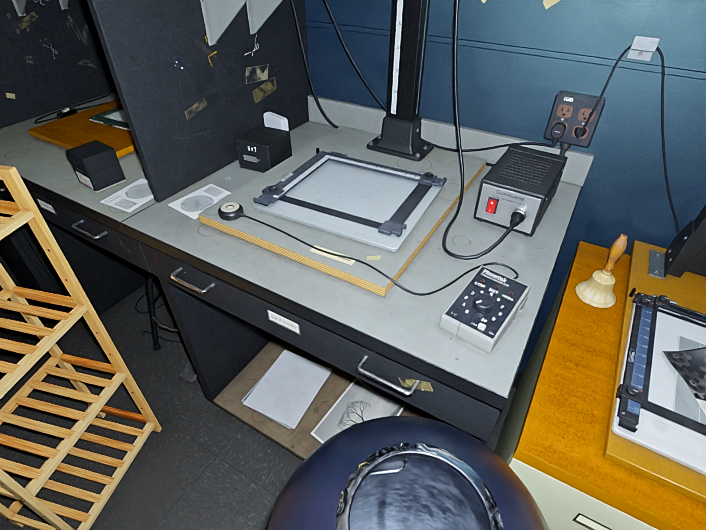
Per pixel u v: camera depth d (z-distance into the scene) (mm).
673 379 708
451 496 755
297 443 1295
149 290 1552
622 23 840
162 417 1487
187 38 892
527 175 858
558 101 941
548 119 1013
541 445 650
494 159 1120
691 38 798
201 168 1046
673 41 814
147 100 861
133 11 776
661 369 724
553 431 668
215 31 921
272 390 1435
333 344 776
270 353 1563
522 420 758
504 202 849
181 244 849
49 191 1024
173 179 984
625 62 867
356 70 1203
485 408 651
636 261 973
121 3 753
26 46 1311
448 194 952
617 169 995
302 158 1091
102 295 1844
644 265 962
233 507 1259
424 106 1158
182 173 1001
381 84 1187
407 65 981
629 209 1030
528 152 947
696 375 712
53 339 957
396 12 926
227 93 1037
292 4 1057
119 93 818
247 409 1384
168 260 939
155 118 891
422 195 920
